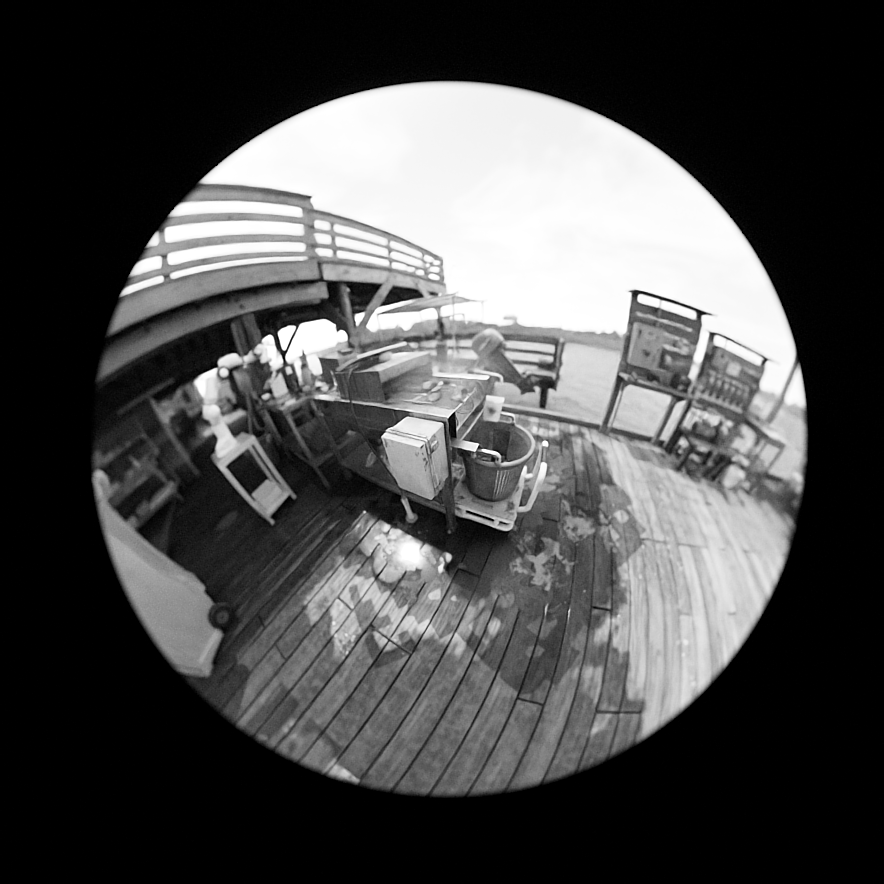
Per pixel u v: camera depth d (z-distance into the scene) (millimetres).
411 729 257
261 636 483
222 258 561
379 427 1016
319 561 1027
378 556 1100
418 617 774
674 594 484
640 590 620
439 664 554
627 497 1223
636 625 469
